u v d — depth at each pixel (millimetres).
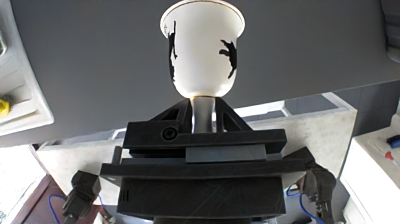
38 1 337
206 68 138
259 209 77
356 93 1391
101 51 399
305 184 493
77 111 473
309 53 384
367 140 1501
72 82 435
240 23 161
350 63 385
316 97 1431
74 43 389
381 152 1250
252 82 423
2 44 363
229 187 84
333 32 356
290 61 395
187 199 84
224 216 77
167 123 105
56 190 1614
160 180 91
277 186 81
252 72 412
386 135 1452
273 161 84
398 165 1067
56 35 379
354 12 327
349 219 1991
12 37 371
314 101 1449
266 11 350
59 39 383
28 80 430
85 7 352
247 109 1152
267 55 393
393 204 992
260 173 82
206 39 139
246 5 347
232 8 146
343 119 544
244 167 85
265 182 83
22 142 542
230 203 80
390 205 1026
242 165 86
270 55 392
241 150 93
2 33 364
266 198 79
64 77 428
